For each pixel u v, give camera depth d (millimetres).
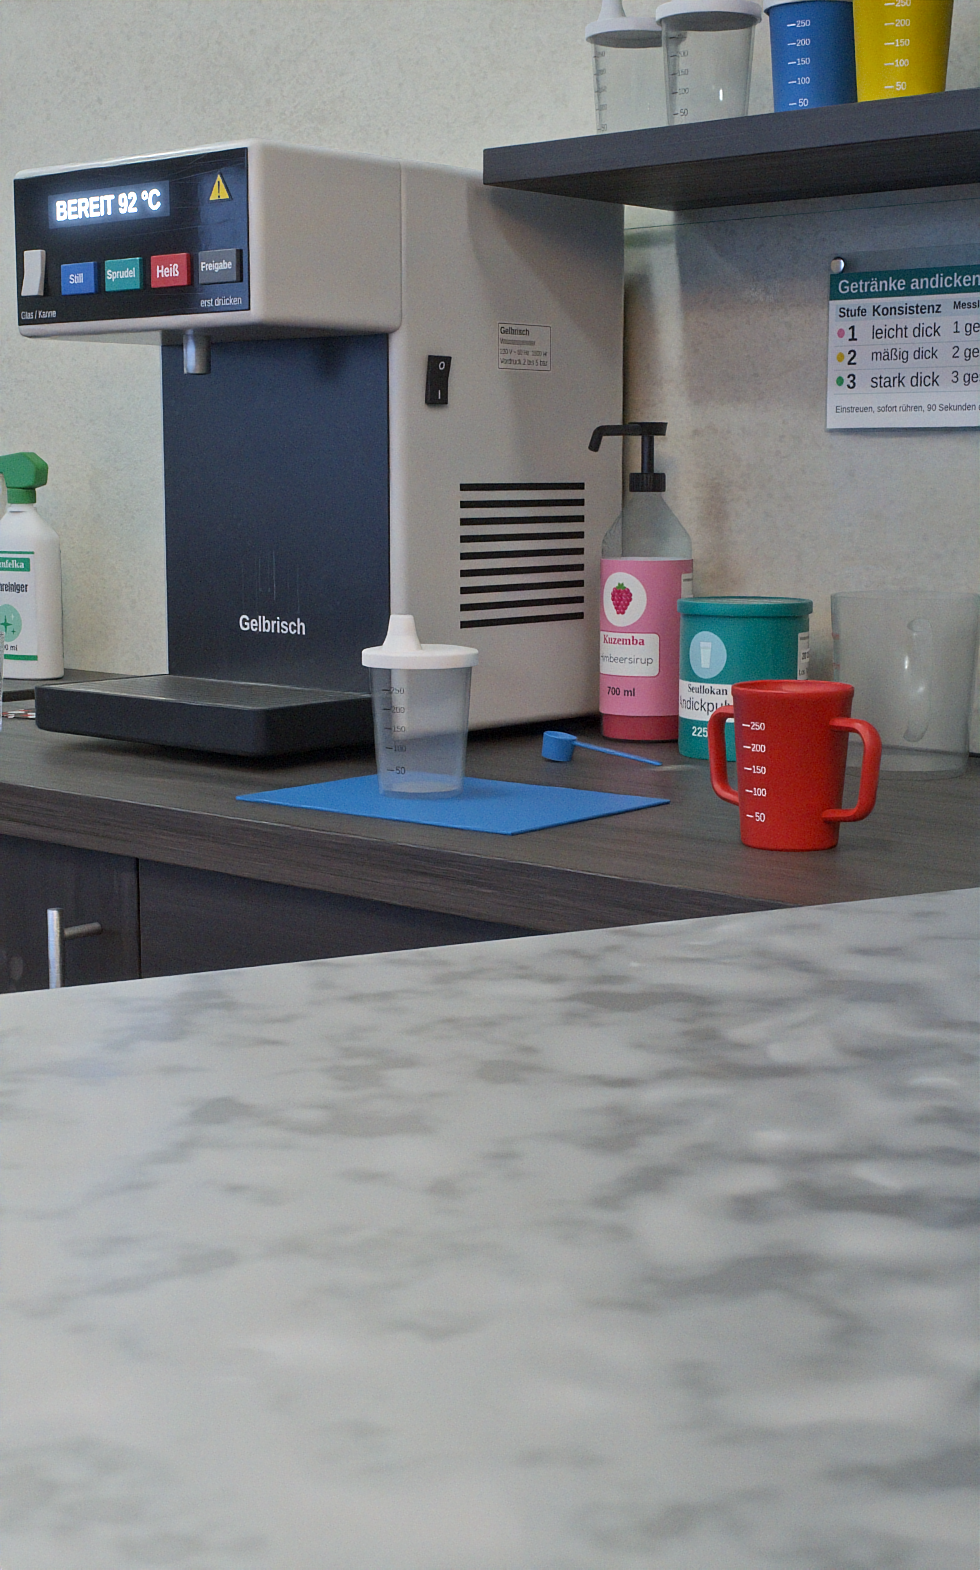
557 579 1938
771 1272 452
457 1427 379
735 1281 447
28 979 1714
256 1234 474
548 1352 411
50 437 2586
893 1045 629
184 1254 462
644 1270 453
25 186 1814
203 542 1943
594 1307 433
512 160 1759
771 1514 348
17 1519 346
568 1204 493
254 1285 445
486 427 1851
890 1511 349
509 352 1862
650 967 726
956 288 1777
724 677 1777
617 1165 521
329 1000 681
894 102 1529
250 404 1884
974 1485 358
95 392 2523
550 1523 345
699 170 1693
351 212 1713
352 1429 378
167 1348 413
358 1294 440
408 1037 637
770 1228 478
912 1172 516
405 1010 669
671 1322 426
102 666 2569
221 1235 474
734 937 772
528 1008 671
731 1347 414
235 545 1916
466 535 1845
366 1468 364
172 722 1768
